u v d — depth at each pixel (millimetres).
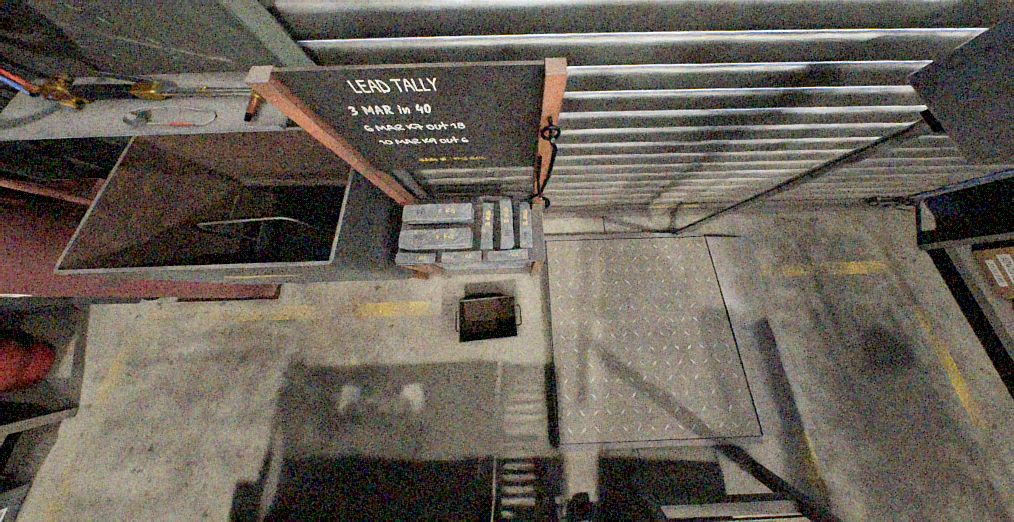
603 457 1112
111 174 734
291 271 740
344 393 1190
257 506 1050
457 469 1095
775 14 467
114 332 1276
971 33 516
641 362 1199
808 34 511
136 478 1078
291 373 1217
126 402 1173
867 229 1480
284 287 1356
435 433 1139
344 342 1265
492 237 844
